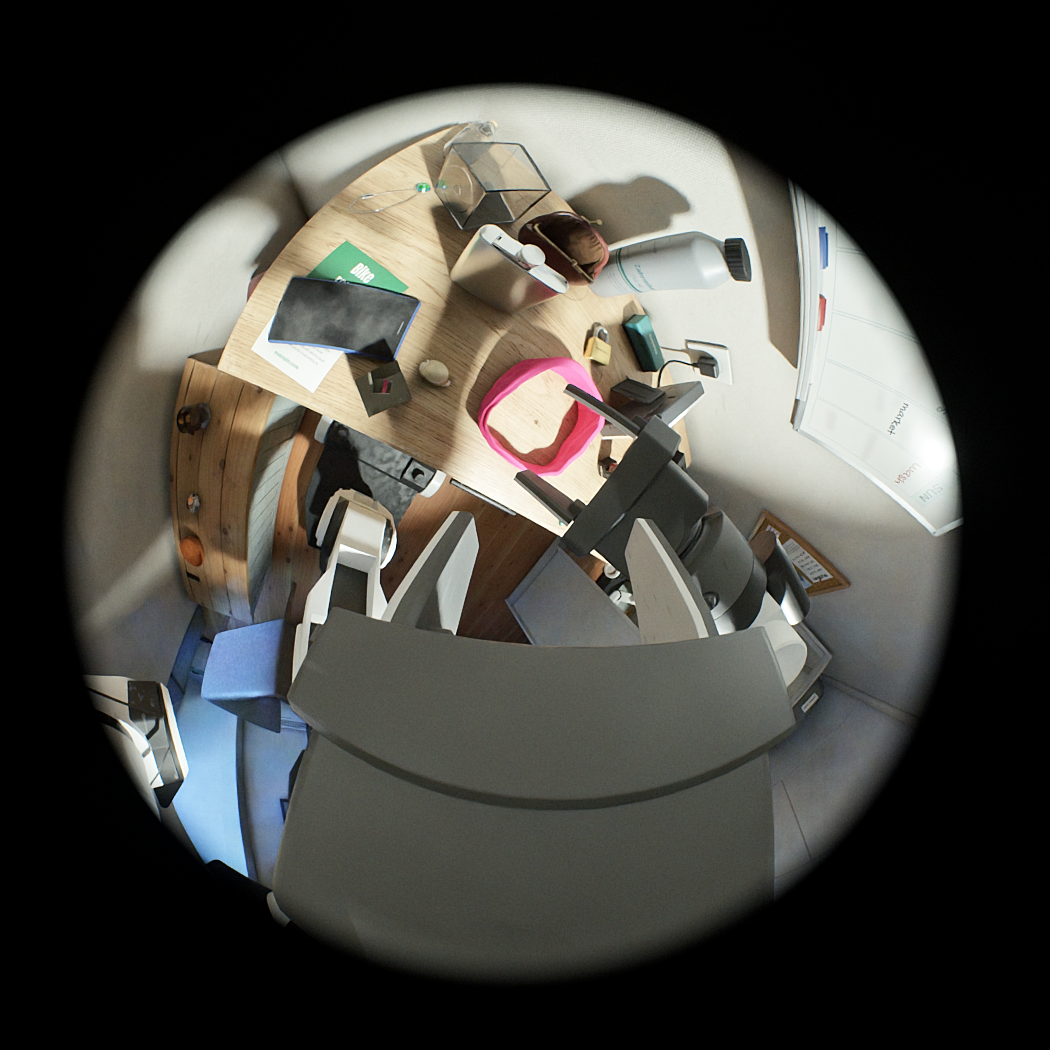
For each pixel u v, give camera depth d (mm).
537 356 233
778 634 74
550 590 1734
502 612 2095
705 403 344
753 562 97
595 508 144
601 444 365
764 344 112
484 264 101
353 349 137
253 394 251
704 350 220
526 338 213
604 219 89
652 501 124
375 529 461
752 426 267
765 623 91
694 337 216
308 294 73
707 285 77
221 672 359
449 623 69
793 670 59
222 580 381
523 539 1665
